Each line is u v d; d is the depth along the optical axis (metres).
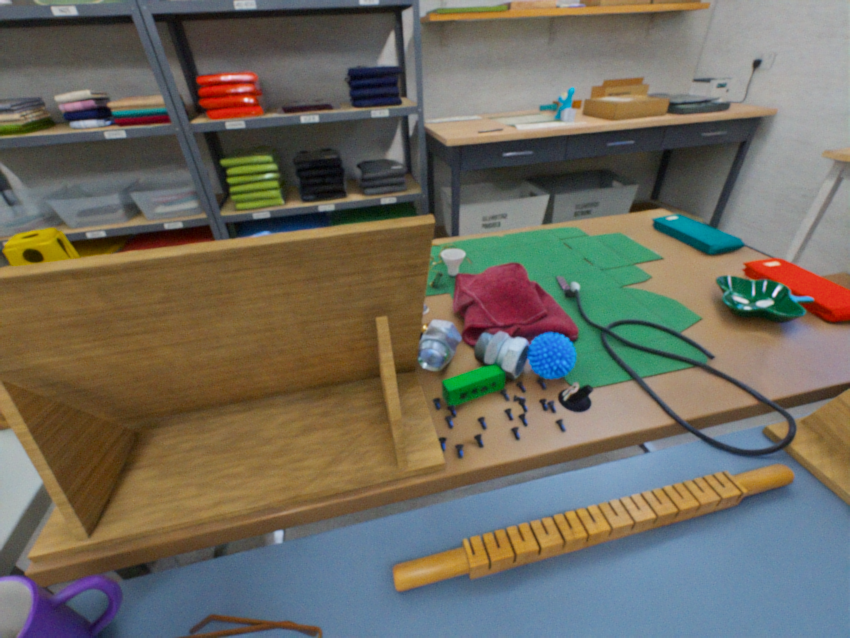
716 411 0.527
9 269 0.268
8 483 0.508
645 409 0.535
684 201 3.061
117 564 0.420
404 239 0.323
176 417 0.545
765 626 0.334
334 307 0.391
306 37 2.201
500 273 0.719
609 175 2.826
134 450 0.502
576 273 0.850
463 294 0.787
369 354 0.511
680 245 0.946
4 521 0.465
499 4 2.241
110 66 2.086
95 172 2.331
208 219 2.150
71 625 0.314
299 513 0.442
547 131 2.048
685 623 0.339
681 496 0.407
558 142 2.139
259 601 0.367
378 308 0.412
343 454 0.483
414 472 0.464
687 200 3.034
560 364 0.556
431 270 0.891
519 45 2.457
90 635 0.332
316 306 0.383
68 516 0.397
